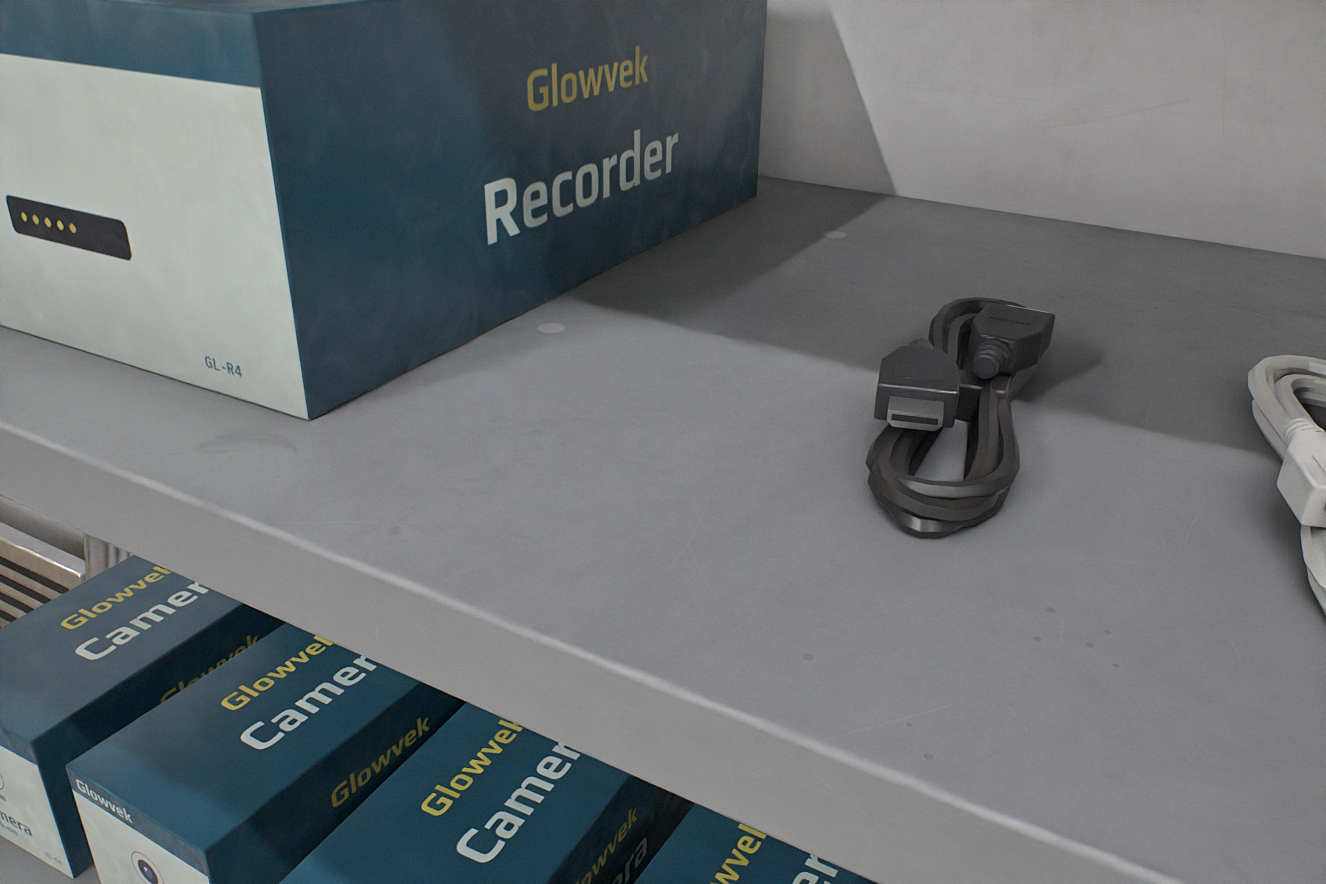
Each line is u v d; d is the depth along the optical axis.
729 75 0.491
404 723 0.611
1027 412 0.329
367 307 0.325
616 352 0.366
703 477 0.290
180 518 0.282
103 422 0.313
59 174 0.328
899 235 0.493
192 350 0.329
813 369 0.355
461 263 0.358
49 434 0.306
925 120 0.541
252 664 0.625
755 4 0.497
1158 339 0.384
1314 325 0.398
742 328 0.387
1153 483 0.290
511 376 0.347
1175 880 0.174
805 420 0.321
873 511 0.275
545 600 0.239
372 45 0.302
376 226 0.320
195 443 0.303
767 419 0.322
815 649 0.225
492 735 0.576
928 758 0.198
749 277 0.437
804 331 0.385
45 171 0.331
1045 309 0.409
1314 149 0.463
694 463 0.297
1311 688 0.217
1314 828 0.184
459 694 0.250
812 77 0.561
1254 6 0.454
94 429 0.309
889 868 0.203
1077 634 0.231
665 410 0.326
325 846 0.508
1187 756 0.199
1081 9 0.487
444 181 0.341
